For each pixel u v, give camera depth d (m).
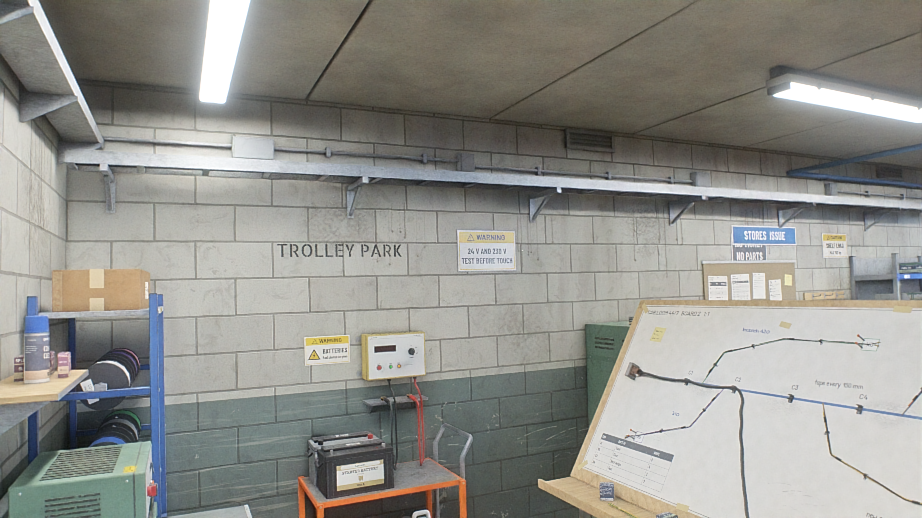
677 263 4.607
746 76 3.258
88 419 2.934
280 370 3.337
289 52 2.773
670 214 4.590
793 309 2.335
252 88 3.243
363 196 3.595
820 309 2.233
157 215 3.120
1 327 1.845
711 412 2.411
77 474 1.729
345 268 3.524
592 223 4.289
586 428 4.170
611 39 2.730
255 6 2.311
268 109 3.389
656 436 2.587
